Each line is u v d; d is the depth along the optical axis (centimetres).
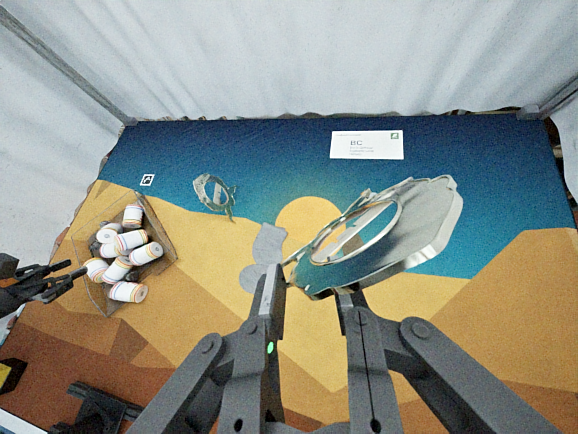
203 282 54.3
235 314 49.7
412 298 43.8
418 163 54.7
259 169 64.4
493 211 46.9
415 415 37.2
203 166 69.5
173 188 68.5
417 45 45.8
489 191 48.6
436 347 5.9
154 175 72.5
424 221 6.9
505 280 41.8
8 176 57.9
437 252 5.5
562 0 35.6
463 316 41.0
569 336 37.1
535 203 45.8
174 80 65.4
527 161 49.4
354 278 7.0
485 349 38.6
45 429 48.7
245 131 71.7
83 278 56.5
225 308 50.7
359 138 60.9
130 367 50.0
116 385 49.1
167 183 69.9
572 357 36.1
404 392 38.6
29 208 61.8
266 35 49.2
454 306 41.9
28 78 58.9
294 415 40.5
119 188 73.5
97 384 50.1
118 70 65.9
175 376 6.9
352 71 53.3
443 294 43.0
